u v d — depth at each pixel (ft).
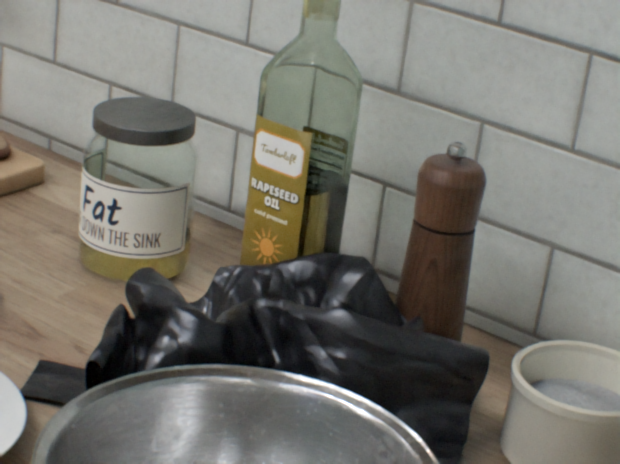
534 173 3.315
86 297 3.439
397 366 2.854
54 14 4.169
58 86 4.241
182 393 2.517
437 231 3.099
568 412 2.774
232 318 2.946
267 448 2.562
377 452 2.454
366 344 2.844
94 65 4.120
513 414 2.900
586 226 3.267
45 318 3.309
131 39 3.999
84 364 3.128
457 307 3.169
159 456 2.518
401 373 2.859
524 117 3.290
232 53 3.783
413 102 3.471
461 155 3.058
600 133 3.179
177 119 3.471
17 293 3.411
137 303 2.994
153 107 3.536
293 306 2.967
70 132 4.262
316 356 2.884
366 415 2.471
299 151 3.174
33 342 3.192
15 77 4.353
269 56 3.708
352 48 3.538
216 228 3.935
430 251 3.103
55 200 3.983
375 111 3.548
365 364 2.849
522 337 3.461
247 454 2.565
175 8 3.865
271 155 3.225
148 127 3.391
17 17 4.275
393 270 3.650
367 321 2.856
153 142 3.386
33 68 4.290
